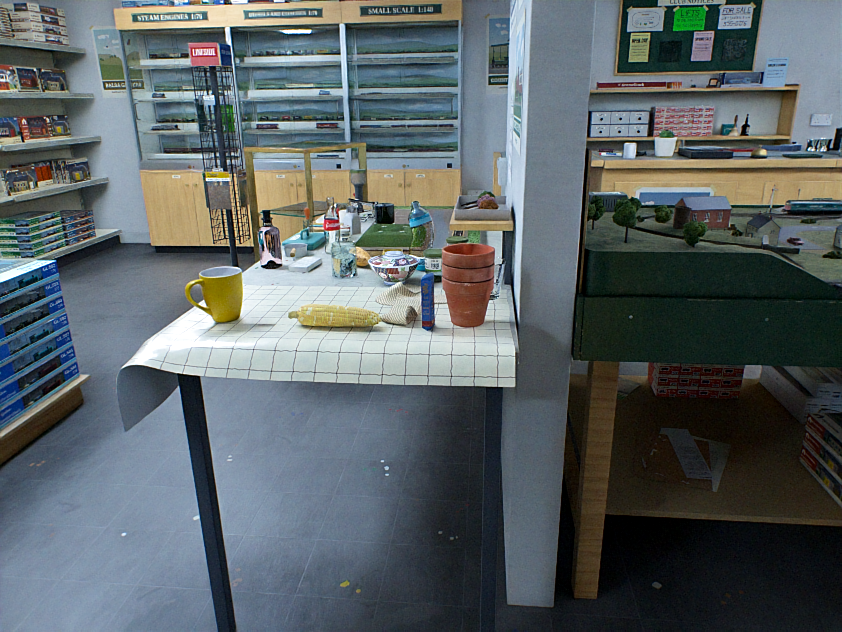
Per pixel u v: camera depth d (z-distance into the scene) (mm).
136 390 1276
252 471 2234
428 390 2833
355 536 1893
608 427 1475
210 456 1397
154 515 2004
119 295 4305
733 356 1330
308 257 1844
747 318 1300
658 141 3489
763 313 1293
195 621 1593
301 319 1307
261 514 2001
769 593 1653
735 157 3461
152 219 5369
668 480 1800
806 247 1759
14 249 4743
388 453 2334
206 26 4805
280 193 5177
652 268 1301
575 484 1825
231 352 1222
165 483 2172
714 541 1848
